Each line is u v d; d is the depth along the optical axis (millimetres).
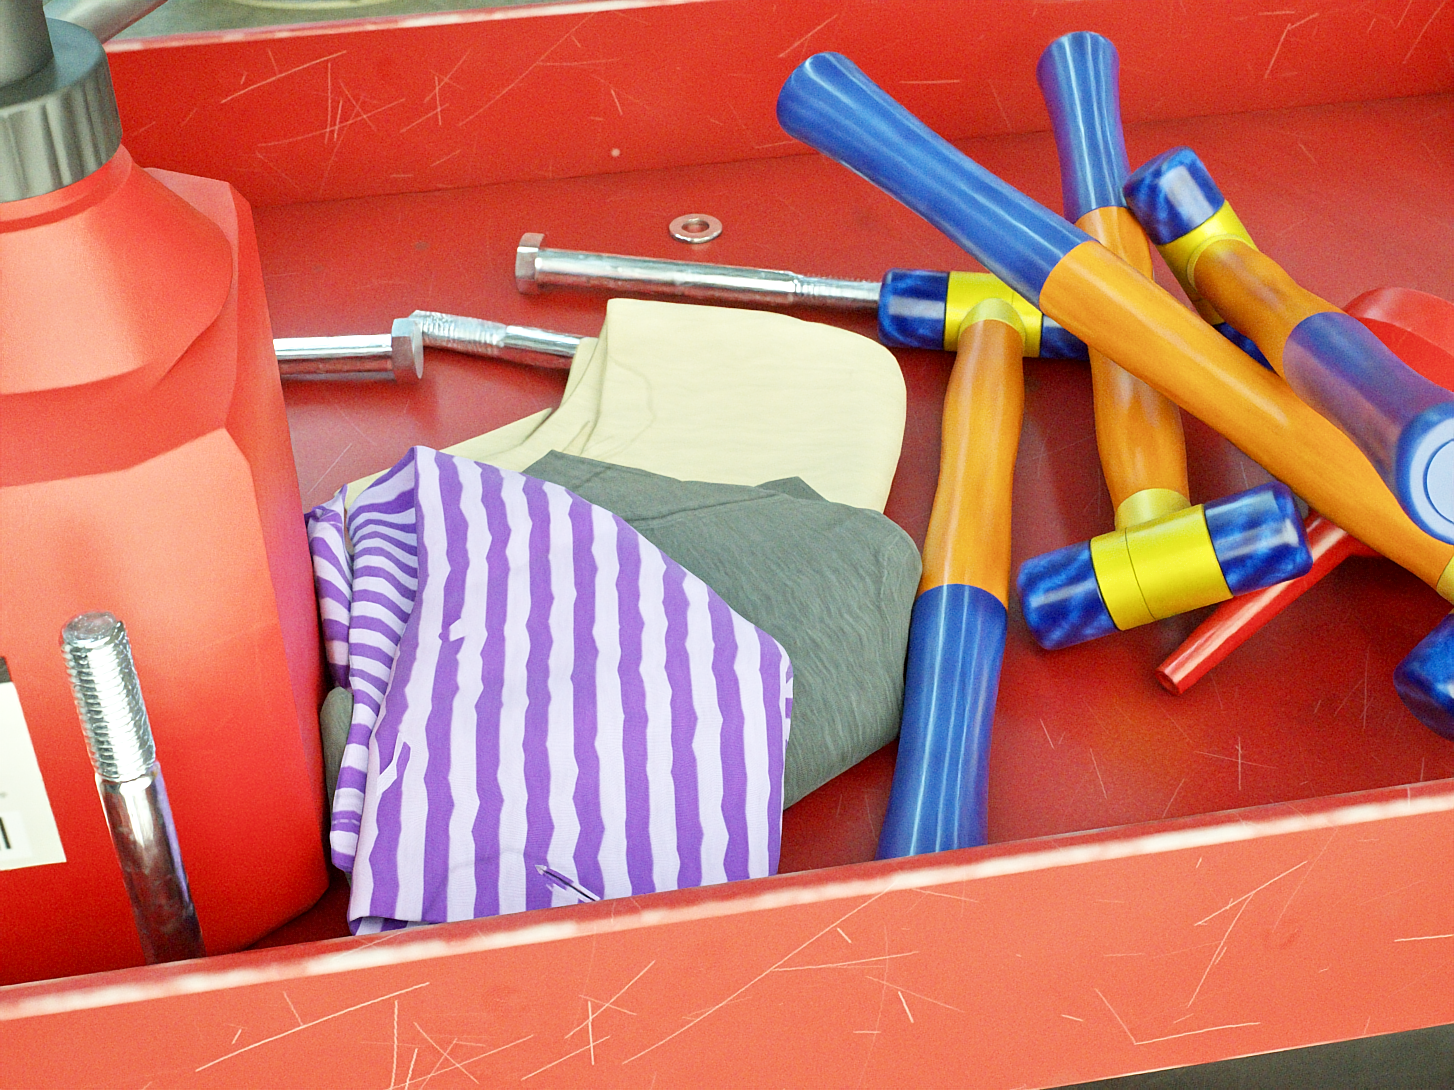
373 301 742
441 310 737
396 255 768
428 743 500
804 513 592
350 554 588
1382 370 465
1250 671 578
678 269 730
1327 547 573
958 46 812
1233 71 841
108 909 473
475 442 667
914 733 529
